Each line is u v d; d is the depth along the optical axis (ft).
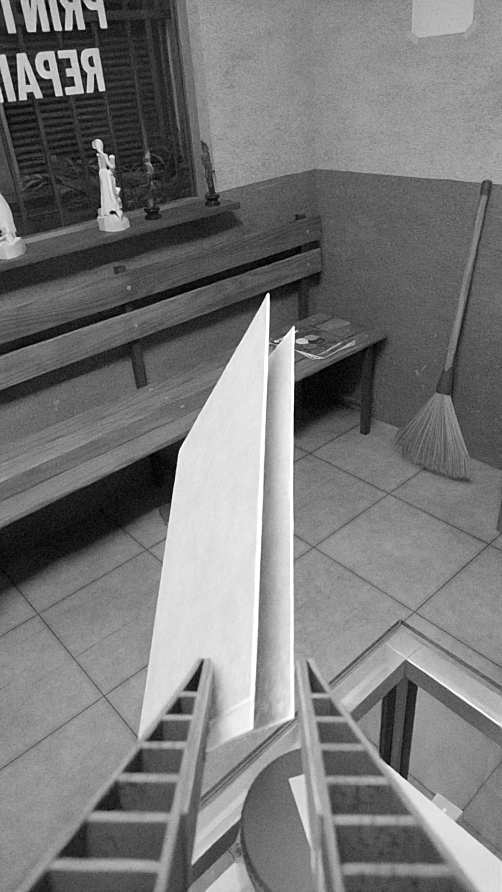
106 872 0.351
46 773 4.786
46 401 6.577
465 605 5.877
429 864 0.376
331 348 7.520
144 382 7.123
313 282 8.663
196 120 6.775
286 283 7.978
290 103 7.290
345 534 6.860
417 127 6.655
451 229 6.840
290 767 1.128
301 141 7.608
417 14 6.166
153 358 7.304
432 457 7.576
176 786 0.432
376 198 7.412
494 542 6.572
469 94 6.107
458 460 7.278
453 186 6.620
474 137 6.241
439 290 7.272
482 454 7.767
